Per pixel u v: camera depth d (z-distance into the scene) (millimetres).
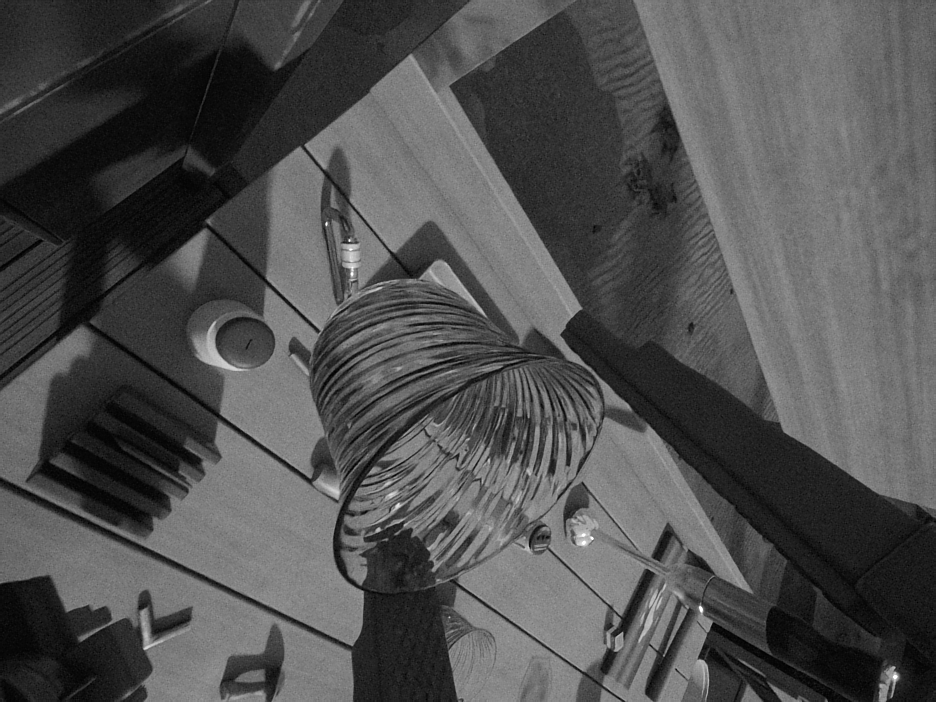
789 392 411
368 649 122
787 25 217
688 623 986
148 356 373
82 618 263
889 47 202
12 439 328
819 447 445
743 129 265
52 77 330
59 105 367
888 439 382
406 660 119
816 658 464
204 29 443
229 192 1131
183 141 812
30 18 321
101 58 350
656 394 98
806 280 315
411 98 435
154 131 626
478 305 537
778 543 68
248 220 410
